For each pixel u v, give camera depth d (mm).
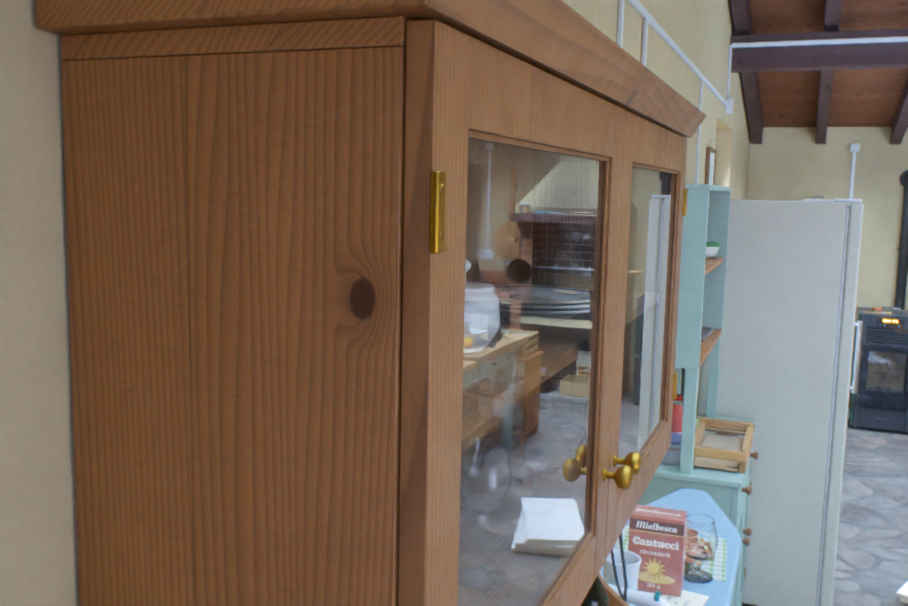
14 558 629
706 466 3033
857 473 5880
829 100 6326
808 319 3665
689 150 3919
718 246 3540
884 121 7028
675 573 2109
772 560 3825
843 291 3613
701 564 2305
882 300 7294
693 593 2136
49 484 654
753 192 7575
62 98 642
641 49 2713
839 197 7330
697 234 2883
